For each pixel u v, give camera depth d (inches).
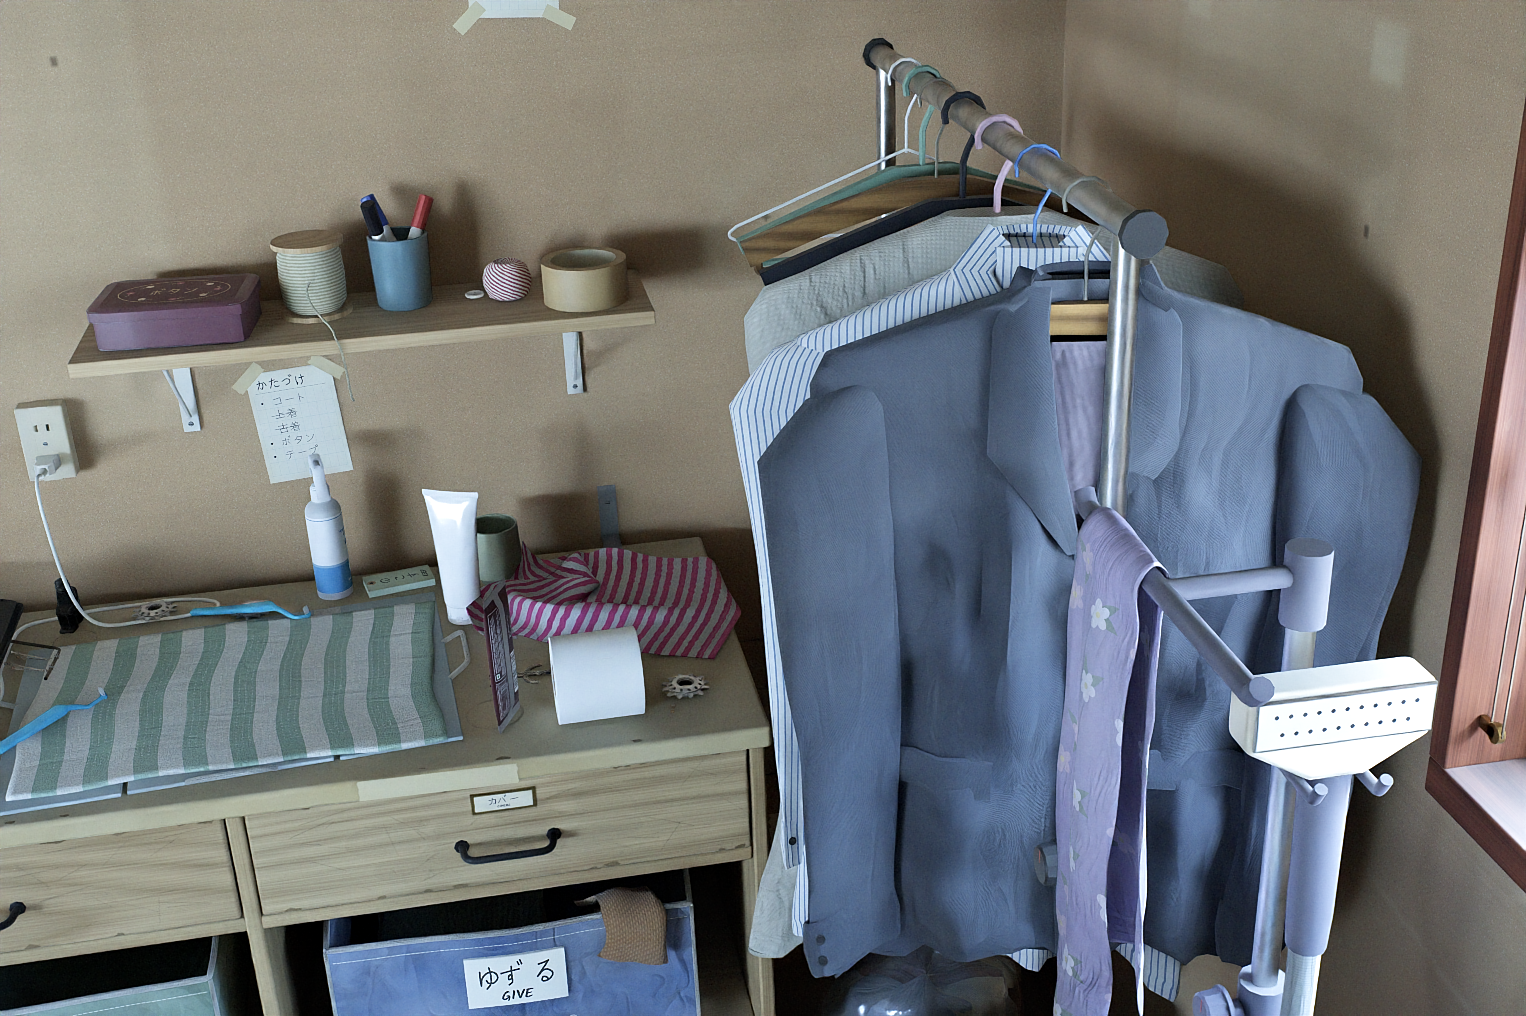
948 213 62.51
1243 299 63.93
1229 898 62.91
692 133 84.09
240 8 77.93
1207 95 70.41
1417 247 56.18
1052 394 54.95
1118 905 54.35
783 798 66.67
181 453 85.70
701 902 91.32
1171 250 63.28
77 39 77.16
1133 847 52.84
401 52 80.01
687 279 87.03
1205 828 61.52
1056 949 65.74
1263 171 66.27
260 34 78.53
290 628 82.81
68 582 83.55
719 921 89.83
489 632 72.11
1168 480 56.24
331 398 85.94
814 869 63.15
